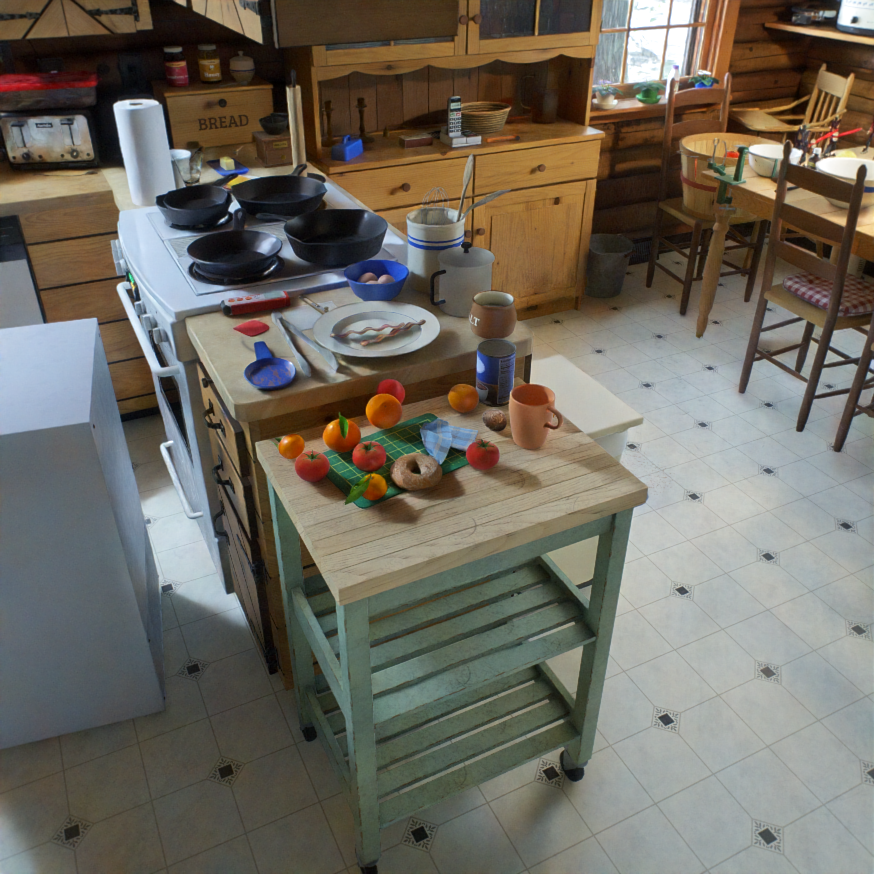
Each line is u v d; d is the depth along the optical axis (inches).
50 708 75.87
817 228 110.05
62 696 75.55
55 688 74.82
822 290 118.65
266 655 77.69
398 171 127.26
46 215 102.44
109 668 75.48
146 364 117.73
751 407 129.30
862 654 87.47
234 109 119.01
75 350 71.96
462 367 67.78
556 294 153.26
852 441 121.41
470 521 53.02
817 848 69.70
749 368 130.12
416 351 67.45
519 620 64.58
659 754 77.23
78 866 68.16
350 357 66.54
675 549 101.31
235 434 64.53
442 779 66.18
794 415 127.37
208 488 83.02
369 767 58.46
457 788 65.52
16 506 64.24
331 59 117.95
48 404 64.41
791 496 110.29
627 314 157.54
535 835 70.56
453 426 62.11
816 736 78.95
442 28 66.14
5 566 66.72
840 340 148.77
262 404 61.07
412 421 62.74
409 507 54.19
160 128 94.88
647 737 78.78
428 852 69.27
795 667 85.96
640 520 105.95
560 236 147.18
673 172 175.20
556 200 143.25
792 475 114.27
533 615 65.03
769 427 124.49
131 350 115.74
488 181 135.15
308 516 53.37
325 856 68.95
